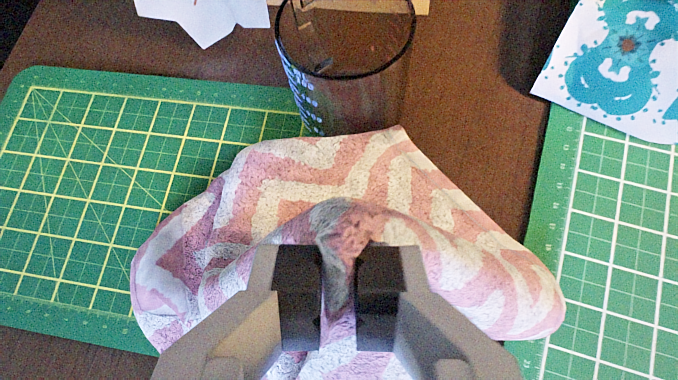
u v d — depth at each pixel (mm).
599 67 265
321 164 253
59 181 295
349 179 267
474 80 296
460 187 272
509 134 281
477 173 274
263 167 256
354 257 94
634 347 230
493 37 307
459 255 148
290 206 261
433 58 305
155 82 315
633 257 246
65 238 280
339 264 95
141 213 281
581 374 228
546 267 242
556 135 275
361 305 92
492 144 280
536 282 205
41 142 307
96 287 267
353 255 94
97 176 293
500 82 294
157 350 251
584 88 270
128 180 290
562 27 305
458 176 274
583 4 273
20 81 327
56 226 284
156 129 302
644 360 228
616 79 263
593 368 229
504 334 195
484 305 164
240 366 73
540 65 296
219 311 84
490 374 72
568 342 234
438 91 296
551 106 282
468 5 318
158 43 332
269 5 334
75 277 271
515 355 234
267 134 292
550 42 301
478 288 157
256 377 91
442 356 82
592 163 266
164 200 283
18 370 258
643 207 255
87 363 256
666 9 254
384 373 129
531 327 200
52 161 301
